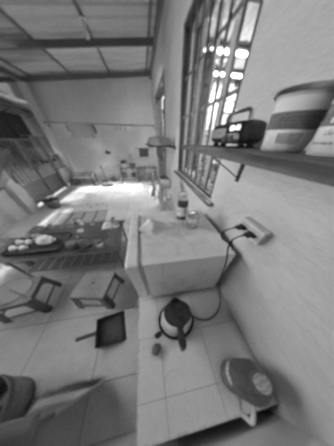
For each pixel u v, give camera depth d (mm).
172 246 604
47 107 3000
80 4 1381
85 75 2674
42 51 2005
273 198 412
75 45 1792
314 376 360
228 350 615
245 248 570
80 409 684
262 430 449
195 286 781
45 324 993
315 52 277
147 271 548
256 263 518
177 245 610
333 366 315
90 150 3715
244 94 471
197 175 1183
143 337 651
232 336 659
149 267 527
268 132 250
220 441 444
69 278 1320
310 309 349
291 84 326
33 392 717
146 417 464
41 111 2916
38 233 1225
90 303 1124
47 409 543
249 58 433
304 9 285
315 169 120
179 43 1019
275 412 519
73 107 3067
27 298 928
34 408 567
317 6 265
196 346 625
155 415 467
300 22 294
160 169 3754
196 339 647
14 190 2105
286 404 463
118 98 3084
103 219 2279
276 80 360
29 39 1706
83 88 2888
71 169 3804
